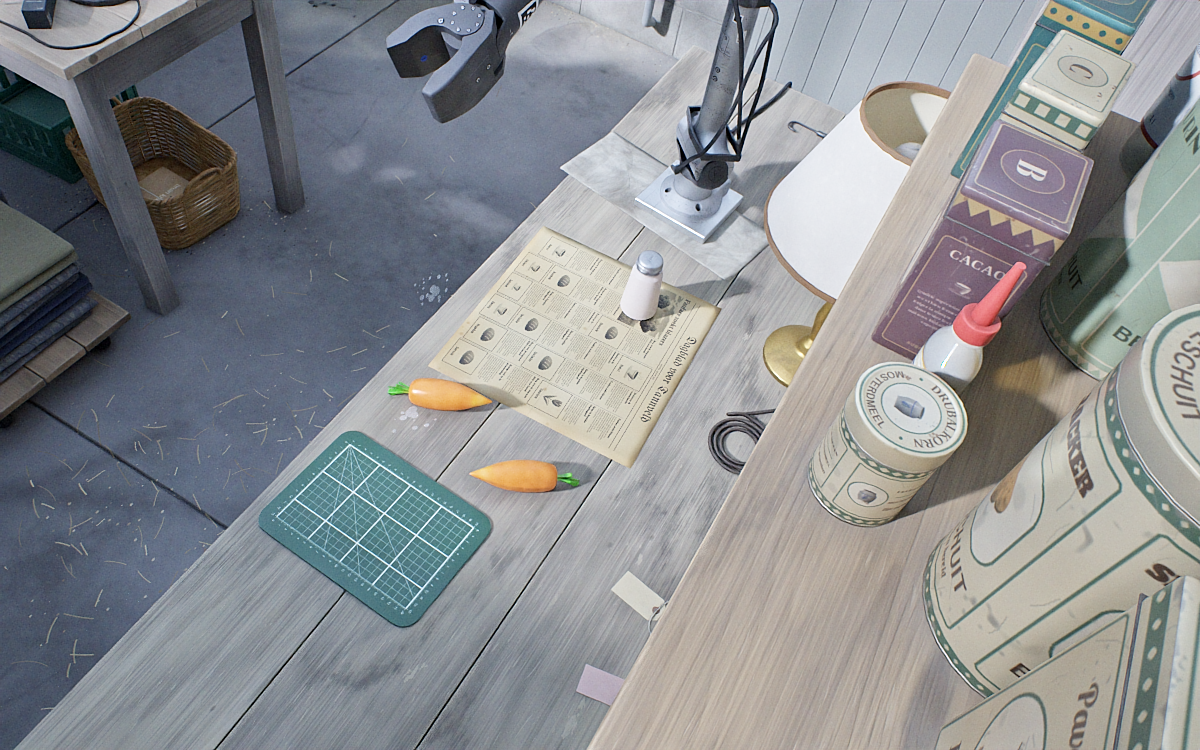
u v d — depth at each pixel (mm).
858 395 444
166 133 2691
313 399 2207
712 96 1330
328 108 2859
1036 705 339
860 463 451
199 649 984
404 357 1256
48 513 1944
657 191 1508
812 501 493
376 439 1171
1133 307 534
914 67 2708
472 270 2532
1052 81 520
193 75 2865
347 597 1041
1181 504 308
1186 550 315
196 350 2246
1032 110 523
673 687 421
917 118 1109
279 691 969
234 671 975
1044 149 495
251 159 2675
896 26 2654
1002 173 477
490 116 2946
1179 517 311
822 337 567
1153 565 328
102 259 2375
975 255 490
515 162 2829
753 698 423
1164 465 310
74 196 2493
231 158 2388
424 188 2703
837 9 2708
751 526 478
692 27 3168
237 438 2115
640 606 1083
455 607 1052
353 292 2426
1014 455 531
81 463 2023
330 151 2742
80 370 2166
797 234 1075
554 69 3147
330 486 1119
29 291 1913
